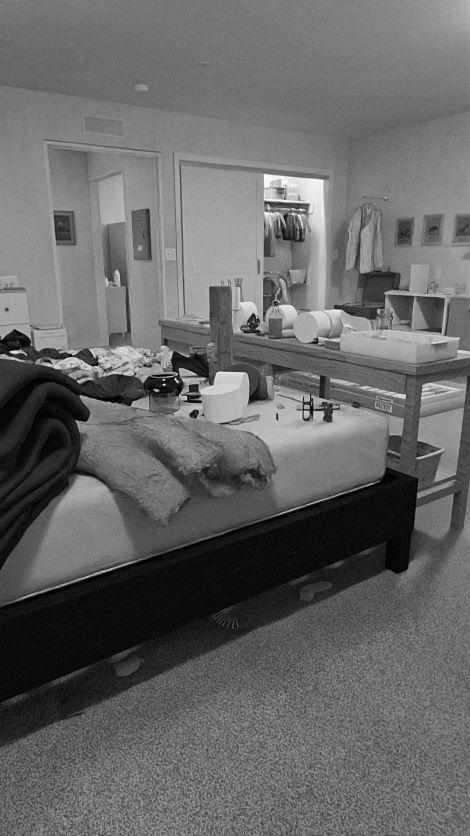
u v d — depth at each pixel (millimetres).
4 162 4506
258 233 6070
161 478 1348
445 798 1160
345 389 4373
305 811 1135
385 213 6213
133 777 1212
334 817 1122
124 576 1330
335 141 6358
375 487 1838
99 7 3046
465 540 2220
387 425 1877
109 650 1341
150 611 1385
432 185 5675
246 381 1946
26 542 1233
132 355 2786
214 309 2239
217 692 1448
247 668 1533
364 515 1786
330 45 3609
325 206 6545
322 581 1923
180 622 1449
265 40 3520
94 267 7019
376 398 4124
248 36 3455
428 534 2271
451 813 1129
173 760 1252
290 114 5319
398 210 6064
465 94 4709
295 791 1177
